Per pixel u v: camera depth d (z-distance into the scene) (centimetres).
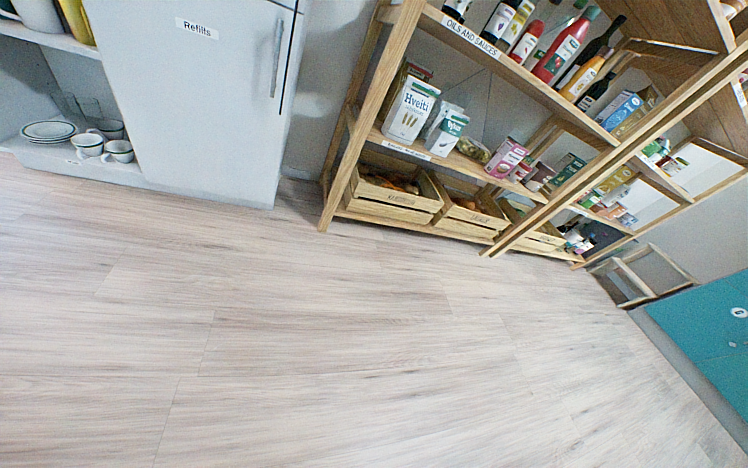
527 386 82.8
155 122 58.1
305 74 84.2
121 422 41.1
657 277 168.1
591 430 78.5
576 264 171.0
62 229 60.4
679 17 54.5
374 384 64.9
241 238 82.7
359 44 78.3
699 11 48.8
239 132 63.6
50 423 37.0
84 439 37.5
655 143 85.2
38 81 65.4
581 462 68.4
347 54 80.4
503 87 94.2
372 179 107.4
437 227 112.0
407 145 73.7
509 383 81.0
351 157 72.3
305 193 114.2
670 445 86.6
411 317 86.4
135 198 76.7
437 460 56.4
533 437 69.3
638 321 153.9
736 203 135.1
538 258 164.8
